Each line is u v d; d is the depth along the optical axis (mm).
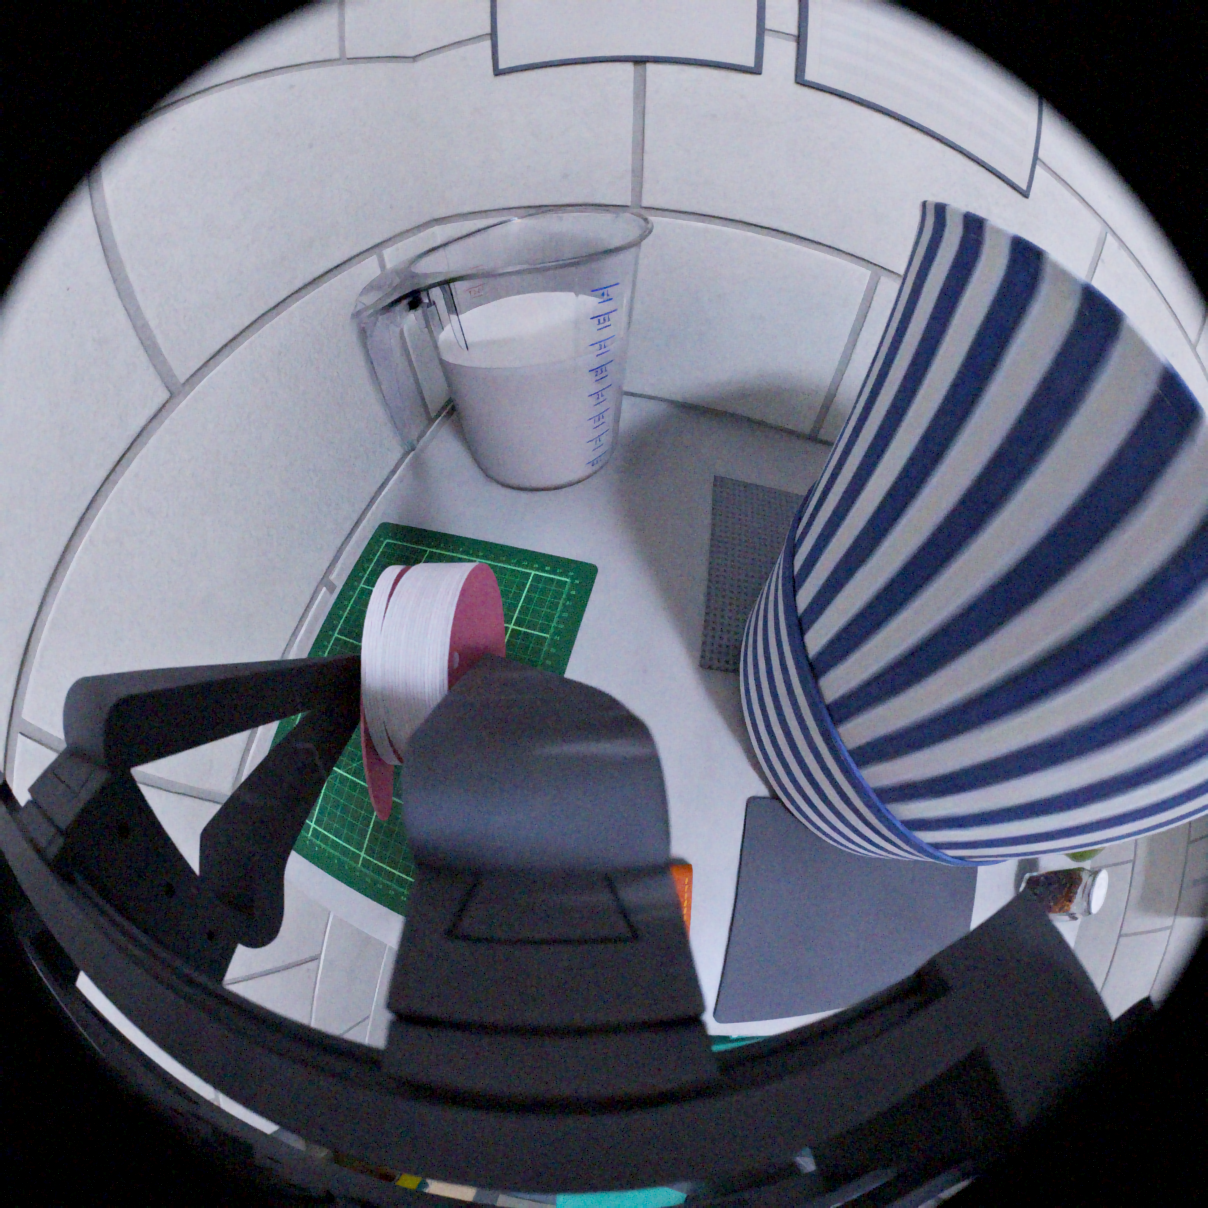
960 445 71
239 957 199
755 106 123
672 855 240
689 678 296
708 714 283
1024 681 65
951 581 84
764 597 251
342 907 211
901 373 91
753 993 187
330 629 310
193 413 150
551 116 164
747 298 303
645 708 286
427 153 194
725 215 233
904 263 204
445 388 431
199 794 201
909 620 104
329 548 330
